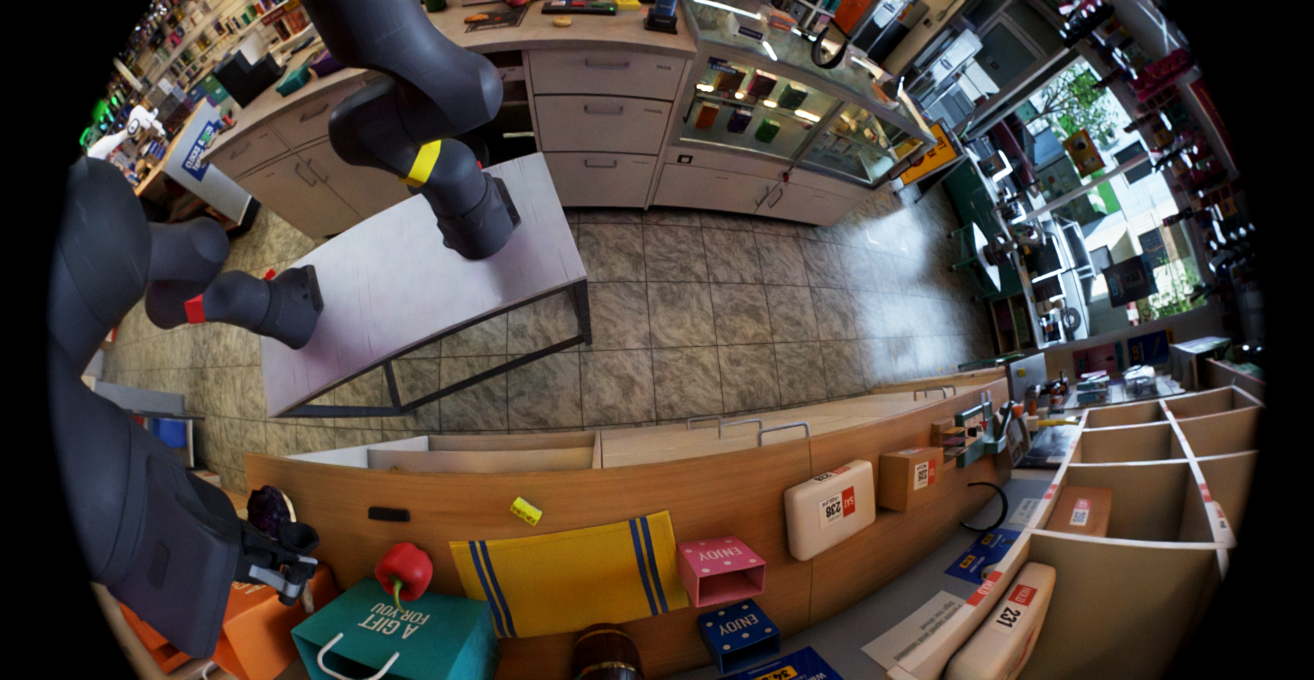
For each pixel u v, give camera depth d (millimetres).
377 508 308
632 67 668
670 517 406
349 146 216
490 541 346
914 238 2039
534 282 580
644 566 381
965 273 2209
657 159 1079
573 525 377
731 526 420
